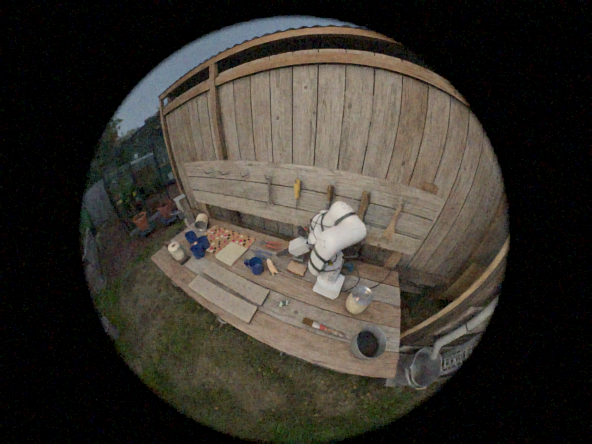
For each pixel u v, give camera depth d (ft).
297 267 2.828
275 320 2.114
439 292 3.225
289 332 1.969
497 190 1.129
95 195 6.980
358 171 2.612
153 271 5.460
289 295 2.470
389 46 0.978
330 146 2.533
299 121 2.434
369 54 1.159
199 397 2.030
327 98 1.994
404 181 2.328
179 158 4.293
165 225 8.509
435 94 1.089
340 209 1.588
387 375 1.296
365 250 3.667
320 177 2.252
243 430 1.424
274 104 2.354
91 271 3.036
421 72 0.910
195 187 3.677
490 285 0.698
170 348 3.072
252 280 2.691
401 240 2.300
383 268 2.879
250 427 1.562
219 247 3.335
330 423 1.752
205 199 3.807
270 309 2.259
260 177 2.683
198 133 3.361
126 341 2.416
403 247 2.359
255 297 2.345
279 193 2.749
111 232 7.751
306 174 2.311
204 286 2.434
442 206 2.182
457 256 2.503
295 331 1.982
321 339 1.876
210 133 3.245
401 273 3.493
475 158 1.265
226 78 2.081
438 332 1.396
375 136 2.102
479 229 1.848
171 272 2.674
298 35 1.161
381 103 1.704
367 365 1.491
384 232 2.213
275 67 1.767
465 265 2.377
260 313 2.196
